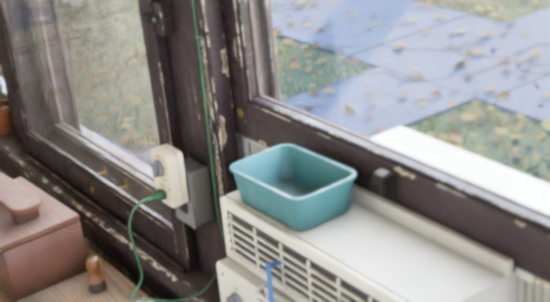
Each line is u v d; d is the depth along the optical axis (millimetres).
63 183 2475
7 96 2772
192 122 1823
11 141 2807
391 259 1325
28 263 2147
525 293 1260
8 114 2838
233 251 1583
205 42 1688
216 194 1810
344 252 1362
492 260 1253
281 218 1455
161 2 1738
